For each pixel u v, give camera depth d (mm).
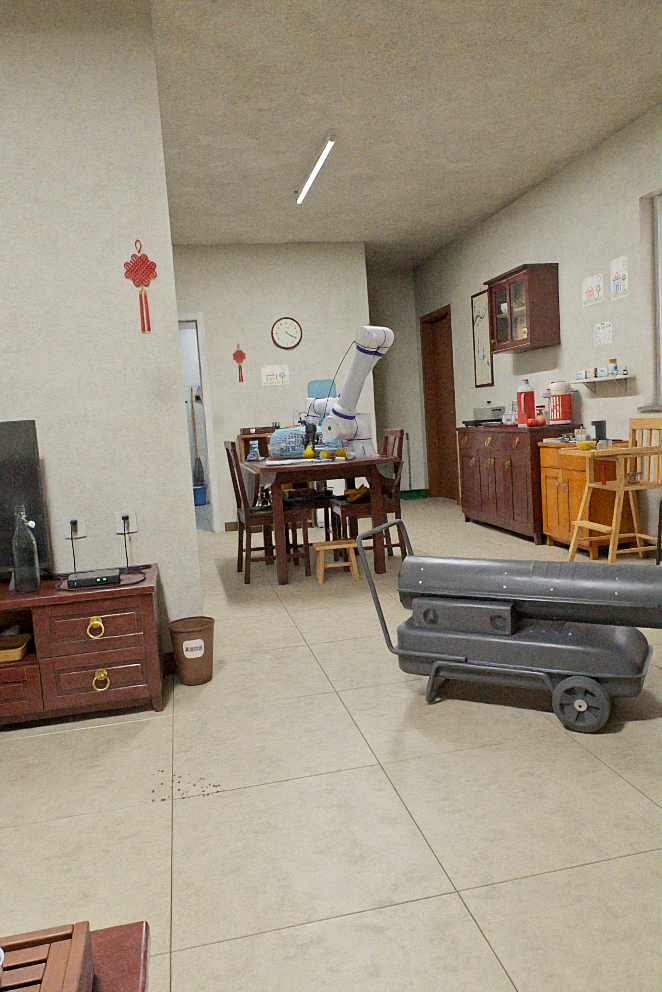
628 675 2232
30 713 2552
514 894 1528
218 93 3667
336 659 3085
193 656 2861
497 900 1513
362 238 6880
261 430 6638
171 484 2985
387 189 5427
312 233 6568
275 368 6952
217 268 6760
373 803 1923
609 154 4680
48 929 774
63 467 2891
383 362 8557
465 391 7320
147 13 2810
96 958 815
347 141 4425
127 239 2867
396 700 2602
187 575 3031
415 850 1705
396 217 6222
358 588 4325
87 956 755
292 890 1590
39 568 2721
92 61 2784
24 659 2562
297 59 3376
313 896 1566
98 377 2889
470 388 7191
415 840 1745
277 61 3382
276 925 1483
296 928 1470
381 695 2657
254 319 6872
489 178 5331
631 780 1951
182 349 9465
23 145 2759
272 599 4200
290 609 3950
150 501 2973
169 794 2044
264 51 3283
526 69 3634
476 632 2454
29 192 2778
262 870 1668
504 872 1602
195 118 3946
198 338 6779
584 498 4456
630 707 2410
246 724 2482
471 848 1698
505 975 1312
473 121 4249
